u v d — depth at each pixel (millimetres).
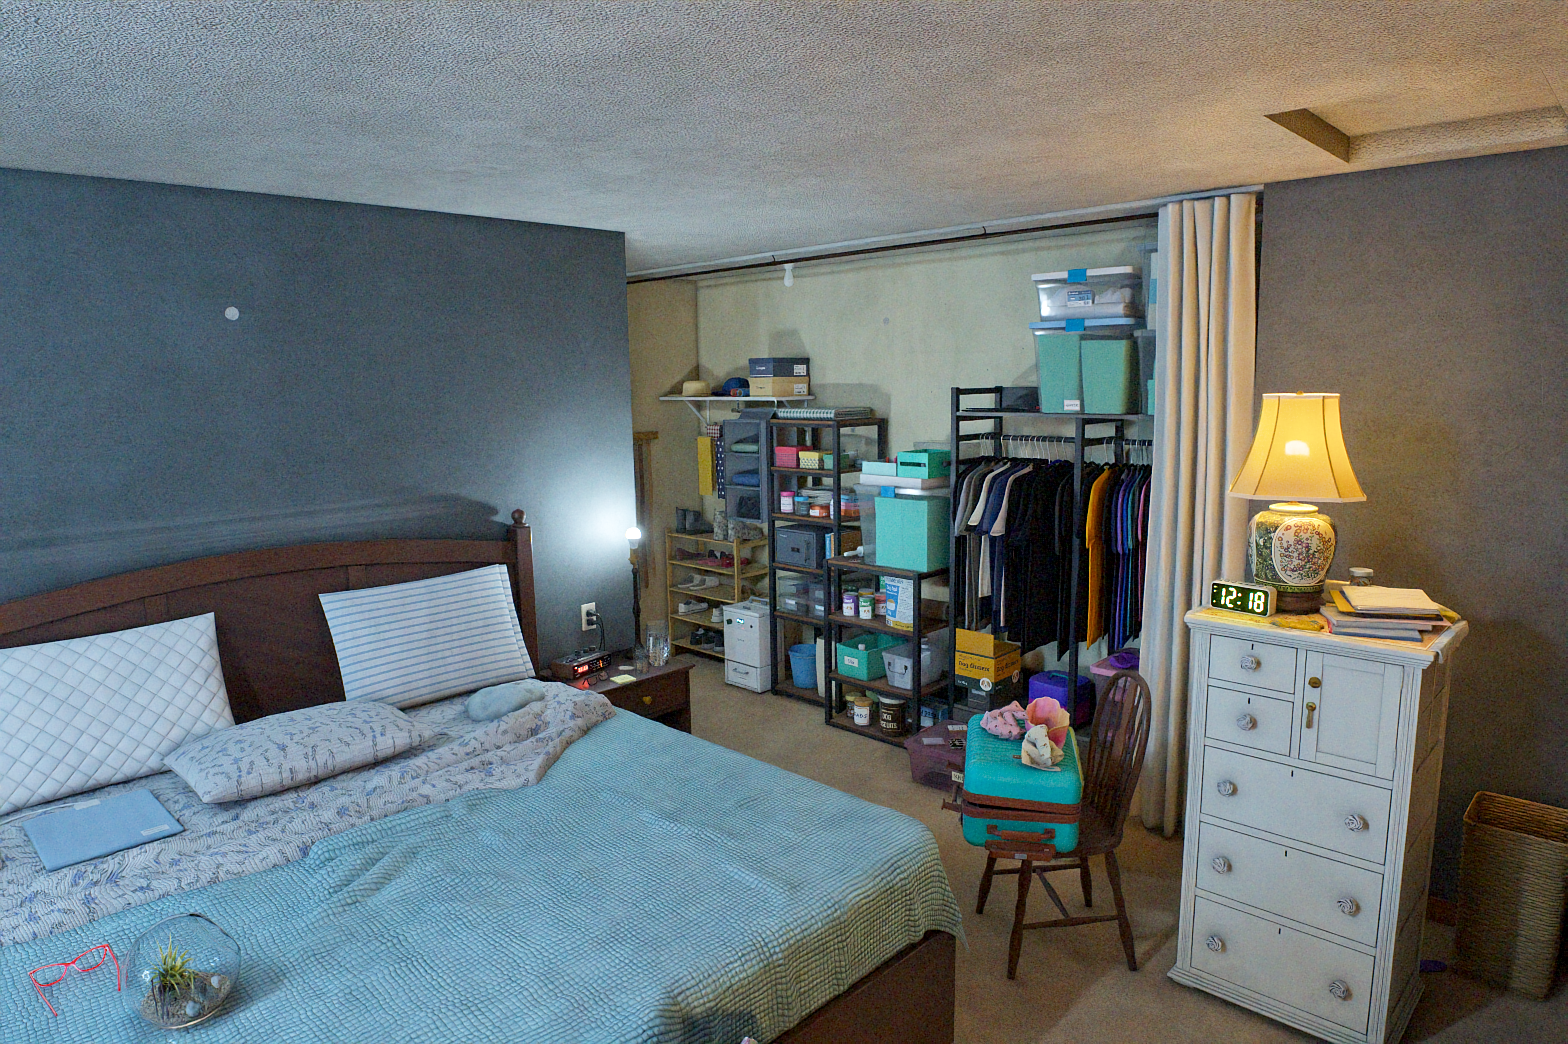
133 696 2760
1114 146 2686
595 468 4133
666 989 1839
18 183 2634
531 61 1887
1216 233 3286
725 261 5111
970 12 1670
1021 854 2753
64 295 2739
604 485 4174
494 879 2231
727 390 5810
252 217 3080
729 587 6248
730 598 5894
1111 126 2465
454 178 2959
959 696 5174
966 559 4514
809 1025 2106
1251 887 2671
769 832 2477
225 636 3092
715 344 6183
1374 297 3046
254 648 3160
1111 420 4184
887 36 1787
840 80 2053
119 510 2891
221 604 3075
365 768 2856
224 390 3071
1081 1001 2779
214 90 2002
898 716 4781
